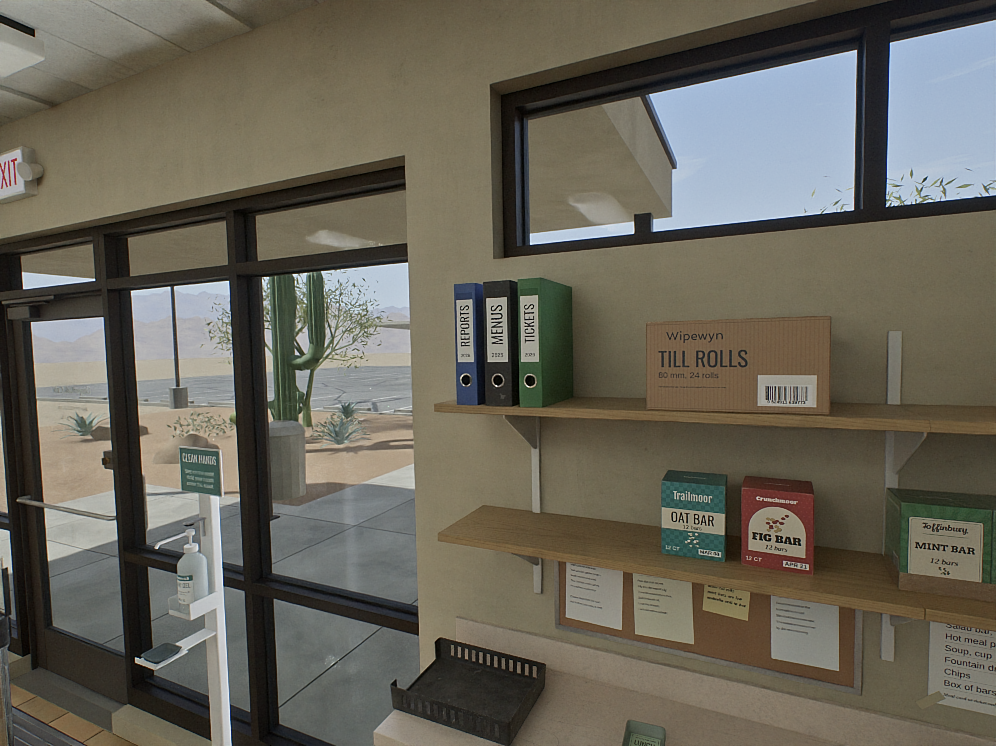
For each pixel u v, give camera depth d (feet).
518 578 5.275
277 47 6.184
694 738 4.200
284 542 16.862
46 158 8.355
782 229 4.328
